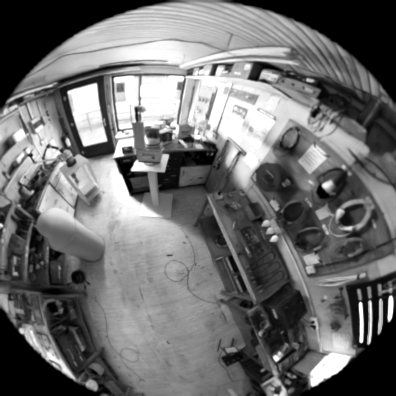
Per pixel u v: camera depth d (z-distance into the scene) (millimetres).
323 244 655
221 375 599
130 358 624
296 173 809
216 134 1703
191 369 671
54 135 1183
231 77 743
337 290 472
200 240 1927
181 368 667
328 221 615
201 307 1345
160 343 911
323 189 378
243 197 1380
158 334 997
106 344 663
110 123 1969
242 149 1344
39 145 851
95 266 1321
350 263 420
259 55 235
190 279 1559
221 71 827
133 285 1339
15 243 361
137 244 1682
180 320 1186
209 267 1707
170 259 1669
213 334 1108
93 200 1887
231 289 1392
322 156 563
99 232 1618
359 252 368
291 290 813
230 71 733
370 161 257
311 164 664
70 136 1679
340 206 517
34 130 599
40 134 791
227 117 1388
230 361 742
